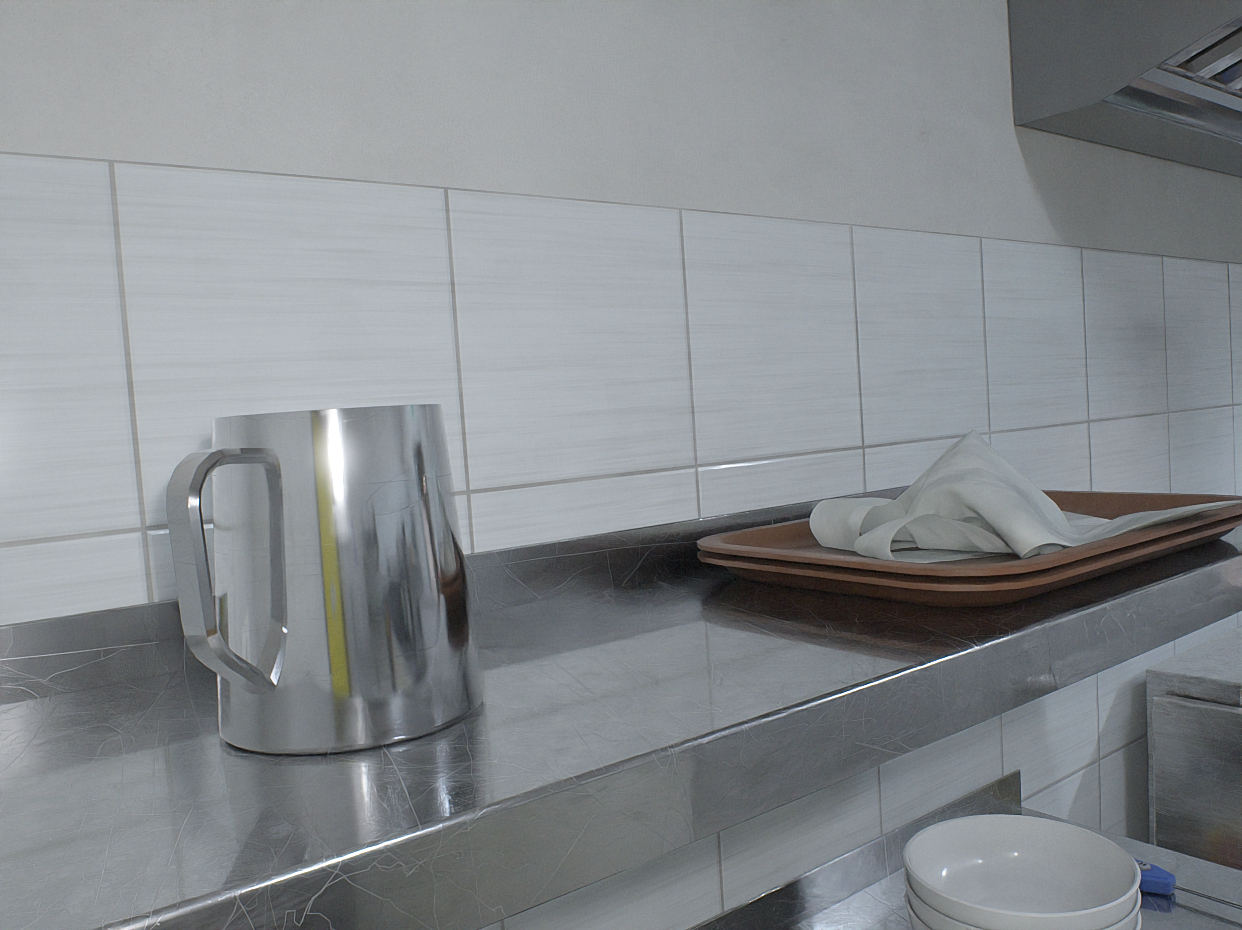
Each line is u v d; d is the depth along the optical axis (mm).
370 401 616
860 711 436
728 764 389
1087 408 1131
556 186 696
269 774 369
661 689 449
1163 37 906
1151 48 916
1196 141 1148
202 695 489
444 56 643
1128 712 1199
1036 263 1064
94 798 354
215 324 559
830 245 866
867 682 440
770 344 823
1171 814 1135
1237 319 1379
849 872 882
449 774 358
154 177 539
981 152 1002
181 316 548
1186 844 1124
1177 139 1133
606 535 717
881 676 447
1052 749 1094
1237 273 1378
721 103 788
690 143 769
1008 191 1031
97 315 523
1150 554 657
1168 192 1250
